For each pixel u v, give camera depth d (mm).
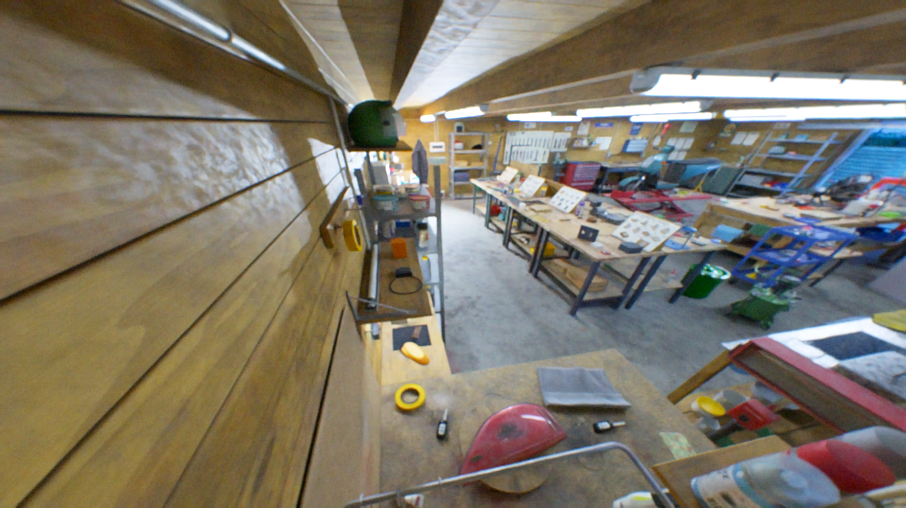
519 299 2770
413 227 1748
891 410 686
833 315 2522
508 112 4104
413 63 655
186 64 259
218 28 280
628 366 1145
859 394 726
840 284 3005
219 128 296
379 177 2121
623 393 1031
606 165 6488
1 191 125
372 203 1574
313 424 418
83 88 166
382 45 1027
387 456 838
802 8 433
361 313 864
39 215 137
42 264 135
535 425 867
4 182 126
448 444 869
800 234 2518
